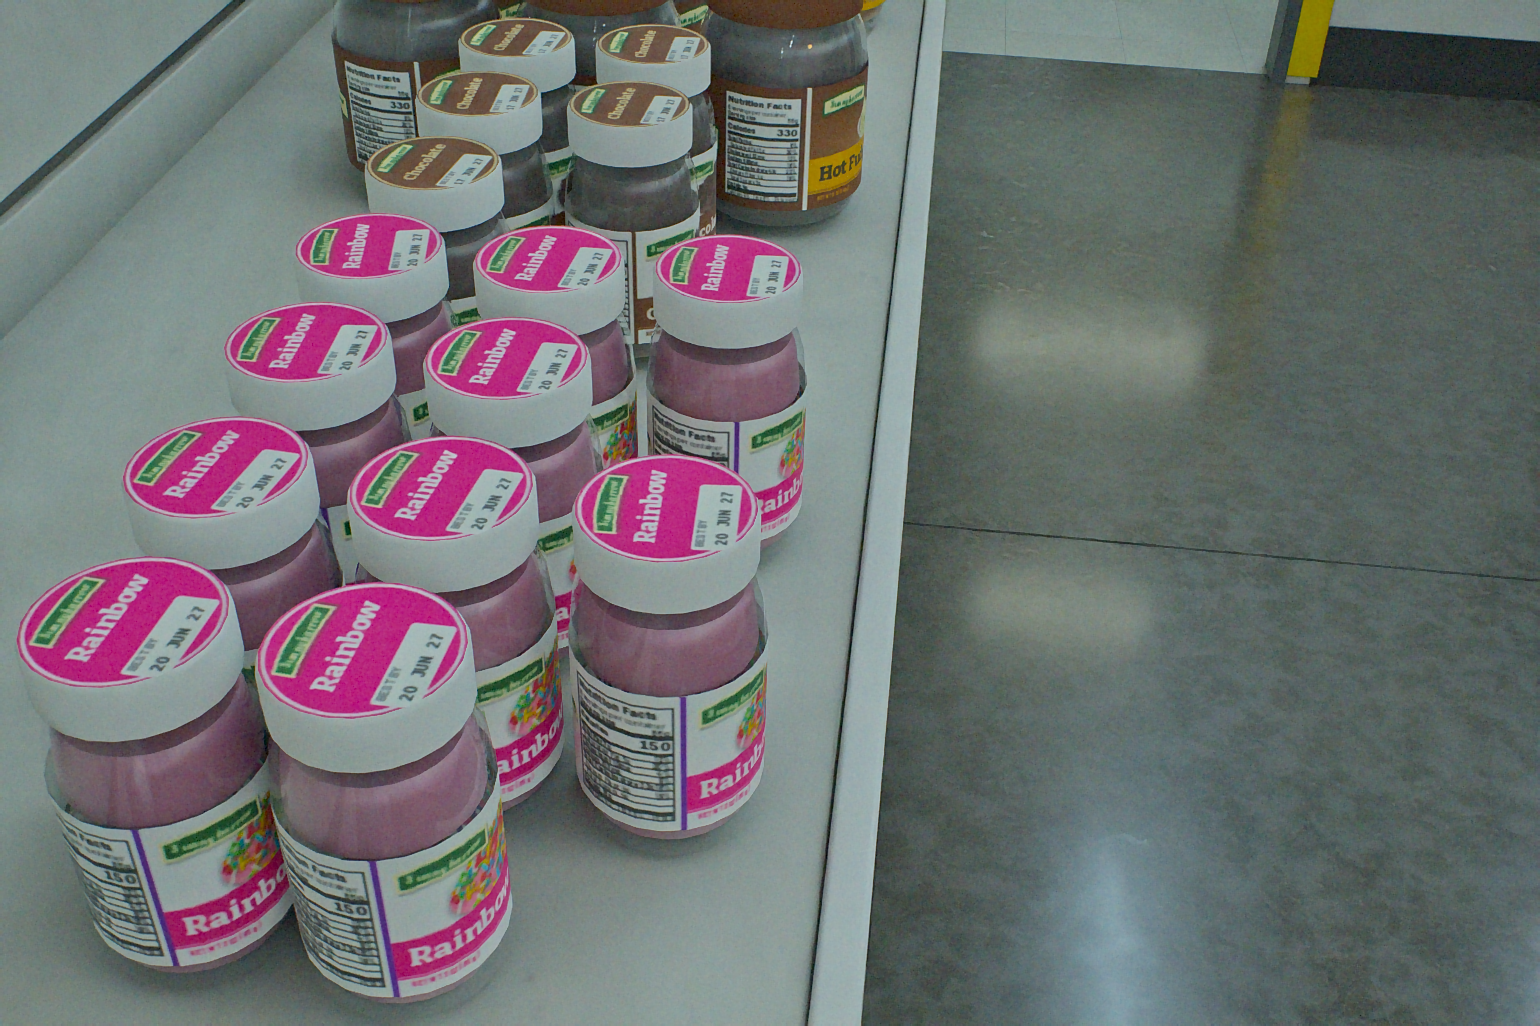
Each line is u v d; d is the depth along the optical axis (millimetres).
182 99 724
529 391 402
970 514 2486
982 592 2333
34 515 511
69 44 624
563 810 417
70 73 627
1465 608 2335
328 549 388
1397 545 2454
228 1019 362
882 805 1990
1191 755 2076
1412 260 3226
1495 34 3857
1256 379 2835
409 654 323
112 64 659
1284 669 2216
